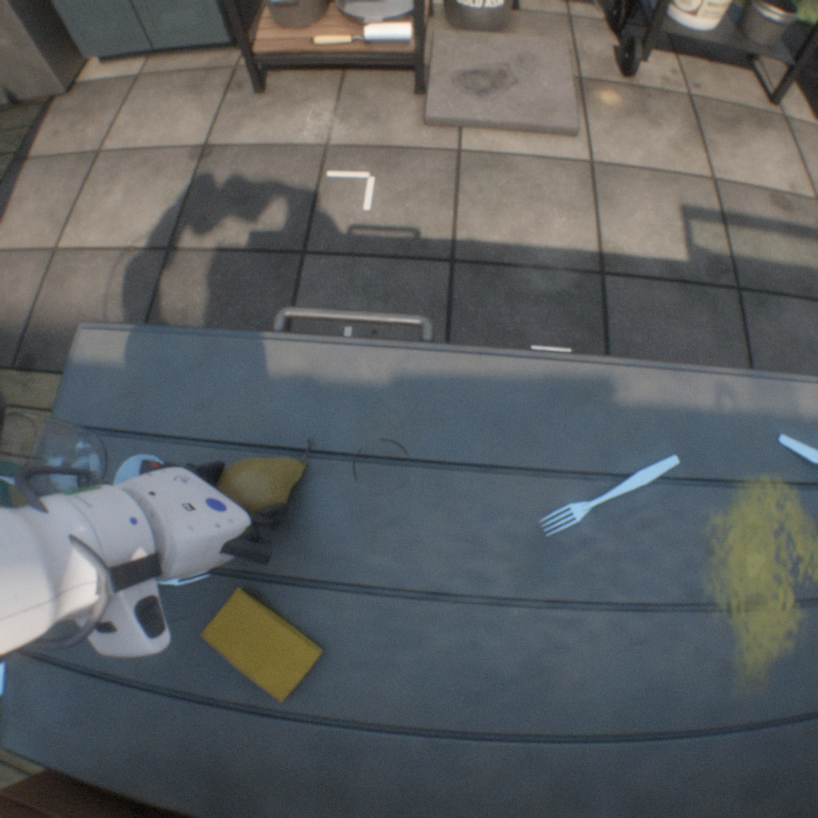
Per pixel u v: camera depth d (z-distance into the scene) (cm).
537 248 139.8
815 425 57.1
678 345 128.7
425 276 137.9
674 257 137.8
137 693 49.8
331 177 150.9
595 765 45.9
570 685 49.0
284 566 54.3
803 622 49.2
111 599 30.3
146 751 47.5
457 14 168.1
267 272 140.3
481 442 58.2
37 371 133.6
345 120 159.3
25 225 151.7
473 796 45.5
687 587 51.7
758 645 48.9
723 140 153.5
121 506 32.5
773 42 141.7
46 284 142.9
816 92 164.7
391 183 149.3
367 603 52.8
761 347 127.7
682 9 140.2
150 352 63.6
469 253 139.9
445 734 48.4
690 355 127.7
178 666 50.8
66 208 152.8
